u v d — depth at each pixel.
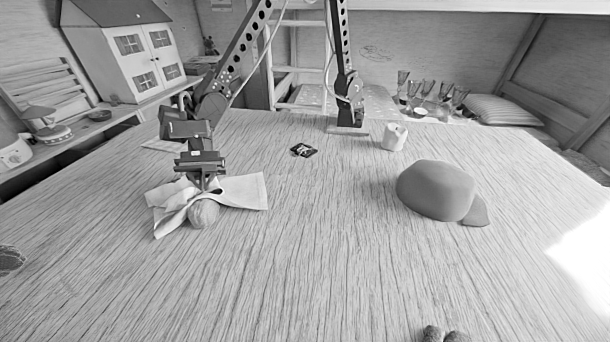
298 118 0.917
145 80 1.299
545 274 0.384
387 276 0.382
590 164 1.023
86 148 1.227
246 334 0.313
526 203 0.524
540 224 0.473
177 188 0.555
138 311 0.336
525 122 1.464
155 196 0.528
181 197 0.446
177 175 0.607
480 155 0.695
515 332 0.315
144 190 0.557
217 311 0.337
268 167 0.639
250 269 0.391
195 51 2.122
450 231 0.459
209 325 0.322
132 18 1.172
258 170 0.627
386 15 1.834
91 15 0.997
